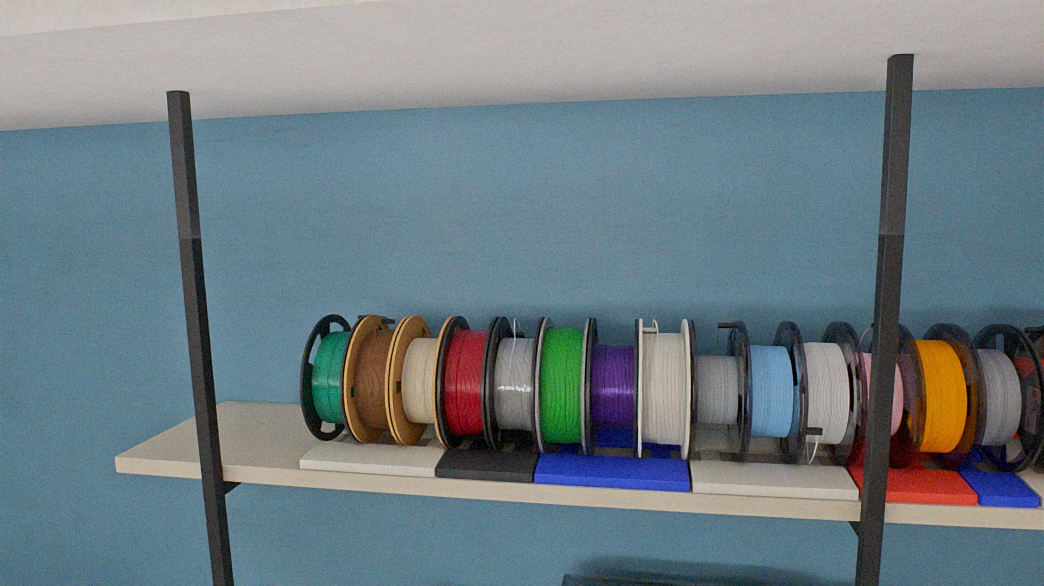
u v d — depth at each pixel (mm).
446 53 698
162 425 1337
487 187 1147
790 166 1055
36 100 931
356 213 1196
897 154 740
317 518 1304
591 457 944
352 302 1223
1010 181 1001
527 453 962
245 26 564
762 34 631
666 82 915
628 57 737
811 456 967
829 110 1033
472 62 750
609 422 945
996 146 997
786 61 769
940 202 1023
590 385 912
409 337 1010
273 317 1256
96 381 1350
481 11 537
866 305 1065
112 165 1270
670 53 718
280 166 1208
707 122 1068
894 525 1108
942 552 1101
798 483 853
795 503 843
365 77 831
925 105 1007
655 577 1197
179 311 1290
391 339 1003
